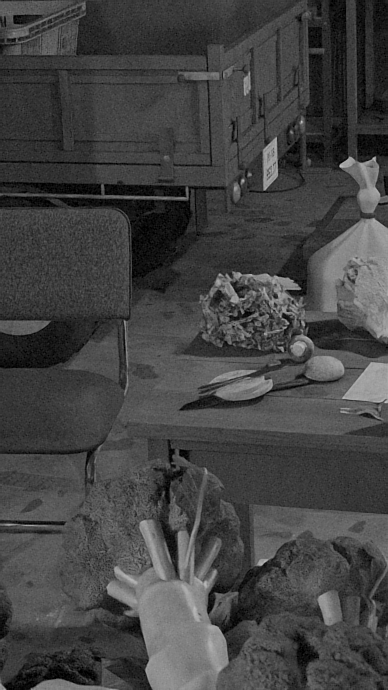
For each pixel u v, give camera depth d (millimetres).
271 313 3145
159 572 1422
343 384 2990
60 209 3778
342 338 3233
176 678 1317
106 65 4755
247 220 6897
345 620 1469
